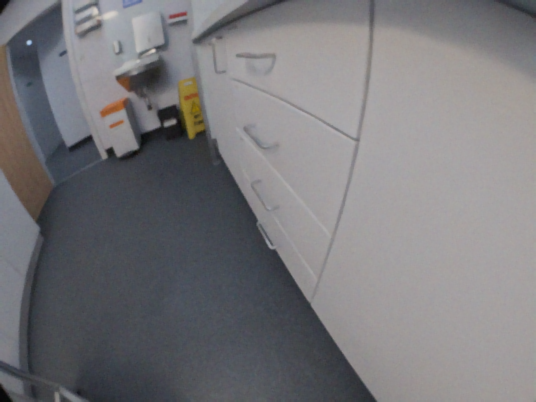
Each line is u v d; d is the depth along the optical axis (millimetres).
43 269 694
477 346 98
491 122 77
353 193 266
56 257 787
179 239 950
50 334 416
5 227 424
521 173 63
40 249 803
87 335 507
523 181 62
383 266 246
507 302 74
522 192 64
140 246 911
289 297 736
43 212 1115
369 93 179
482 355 87
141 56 1248
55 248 838
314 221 404
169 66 1534
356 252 300
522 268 64
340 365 521
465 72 80
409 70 125
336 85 217
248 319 673
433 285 167
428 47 97
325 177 317
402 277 215
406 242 198
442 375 141
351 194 271
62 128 1867
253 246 918
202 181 1284
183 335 609
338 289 396
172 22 1210
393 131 172
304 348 584
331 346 579
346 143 244
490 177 91
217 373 512
